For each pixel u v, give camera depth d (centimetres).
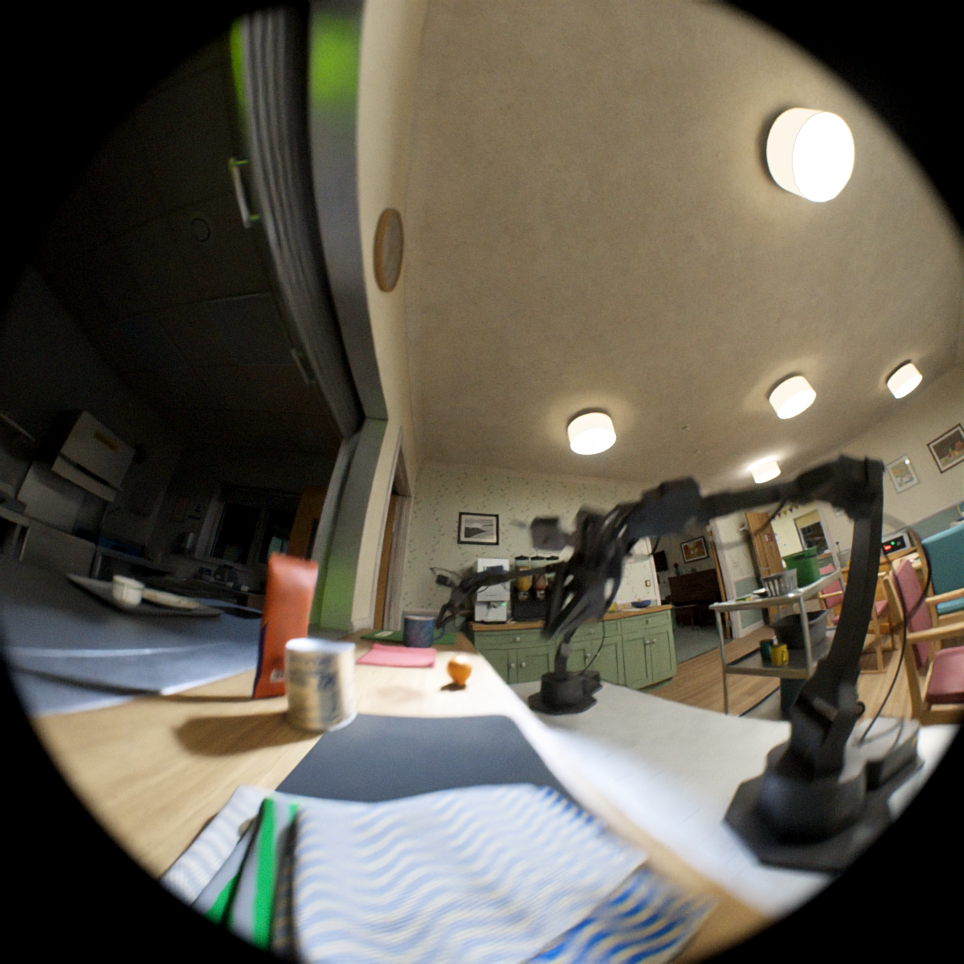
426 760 15.9
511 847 6.0
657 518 30.2
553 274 113.2
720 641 98.1
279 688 22.6
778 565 316.2
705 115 32.6
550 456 281.2
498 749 18.4
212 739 9.4
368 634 78.6
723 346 139.3
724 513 26.5
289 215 38.4
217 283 88.0
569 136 55.1
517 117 49.7
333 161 33.0
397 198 67.2
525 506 296.7
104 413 98.8
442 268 110.1
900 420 130.5
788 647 80.7
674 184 64.0
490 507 286.4
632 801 19.6
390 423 134.3
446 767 15.1
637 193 72.0
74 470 57.0
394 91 28.8
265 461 245.9
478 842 6.2
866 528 14.2
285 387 173.6
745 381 164.2
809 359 127.6
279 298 109.5
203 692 15.2
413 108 42.0
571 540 32.2
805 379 146.5
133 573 133.6
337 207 43.9
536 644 188.4
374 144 37.0
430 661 52.6
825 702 10.4
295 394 182.1
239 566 202.9
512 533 278.2
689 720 37.5
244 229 69.3
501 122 51.7
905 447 125.3
